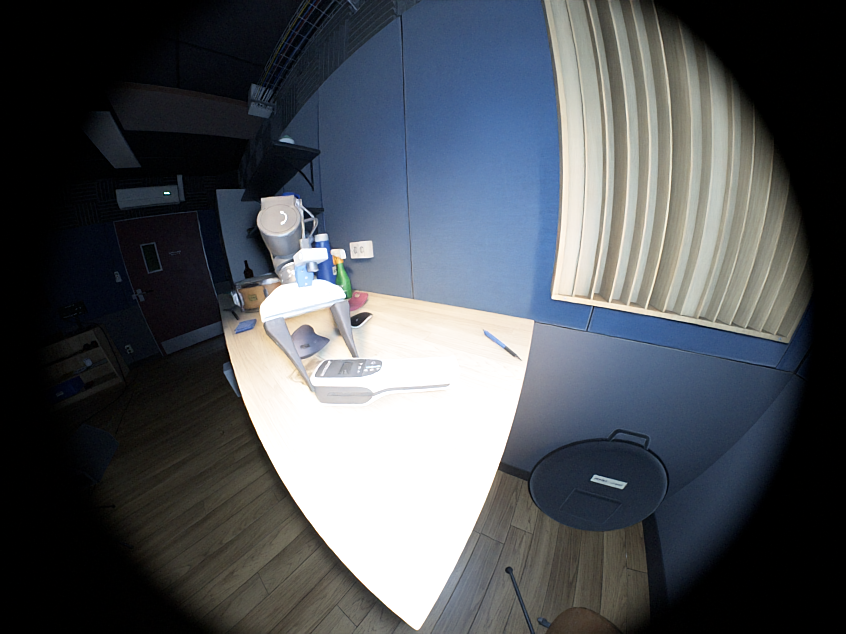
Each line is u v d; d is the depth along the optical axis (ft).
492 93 1.153
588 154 0.875
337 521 0.381
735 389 0.633
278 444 0.605
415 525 0.386
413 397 0.907
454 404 0.850
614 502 1.214
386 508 0.432
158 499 1.248
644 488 1.069
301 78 2.310
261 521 1.659
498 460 0.567
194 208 5.835
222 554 1.050
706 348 0.801
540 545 1.463
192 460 2.162
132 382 3.564
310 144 2.706
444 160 1.656
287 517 1.824
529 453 2.221
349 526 0.372
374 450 0.632
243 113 3.025
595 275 1.066
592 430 1.611
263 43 1.609
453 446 0.642
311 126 2.542
